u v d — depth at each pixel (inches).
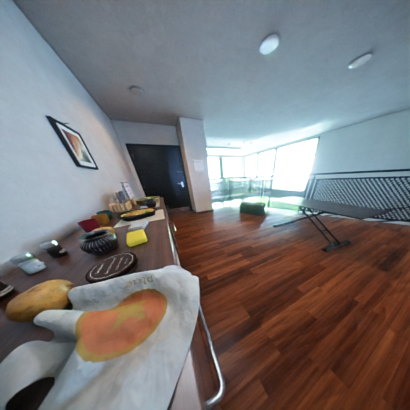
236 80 52.38
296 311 30.23
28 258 12.11
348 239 59.18
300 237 63.66
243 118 88.39
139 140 87.79
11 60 21.56
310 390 19.27
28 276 12.31
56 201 21.77
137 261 12.52
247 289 36.81
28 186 17.96
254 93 61.62
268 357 22.99
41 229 17.90
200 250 57.88
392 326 26.28
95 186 36.14
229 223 88.11
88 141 40.43
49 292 8.26
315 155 156.51
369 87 62.63
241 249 56.64
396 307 29.73
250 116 85.99
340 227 71.68
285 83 56.01
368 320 27.56
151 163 96.21
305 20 32.96
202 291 37.08
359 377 20.17
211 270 45.14
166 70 45.43
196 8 29.27
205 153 96.39
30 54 26.56
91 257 14.82
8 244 13.97
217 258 51.51
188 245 62.82
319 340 24.84
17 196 16.24
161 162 98.82
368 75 54.33
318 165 156.62
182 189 115.13
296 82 55.82
